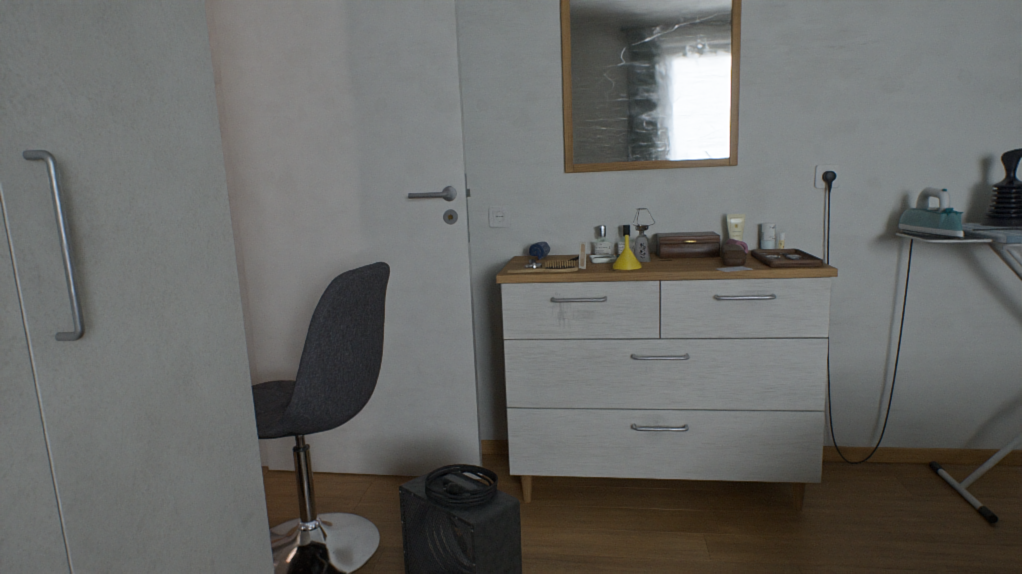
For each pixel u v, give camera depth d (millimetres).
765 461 2038
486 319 2534
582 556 1914
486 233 2469
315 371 1660
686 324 1992
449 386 2352
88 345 933
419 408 2391
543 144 2375
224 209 1275
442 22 2111
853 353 2357
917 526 1989
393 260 2298
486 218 2458
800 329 1945
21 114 830
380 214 2274
